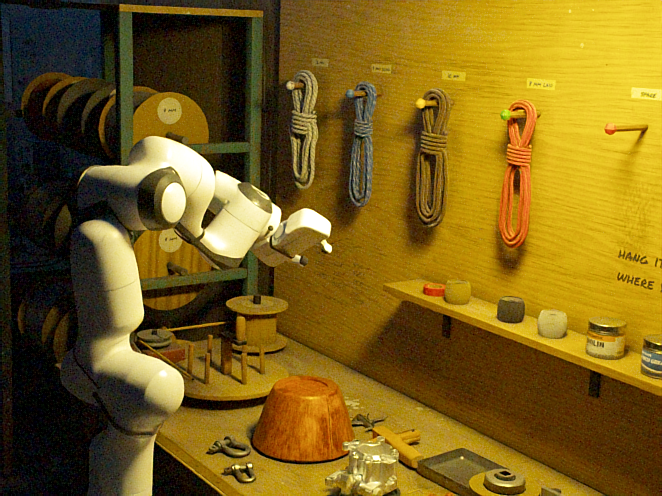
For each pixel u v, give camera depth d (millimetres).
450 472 2479
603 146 2326
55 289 4287
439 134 2680
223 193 2225
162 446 2578
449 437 2694
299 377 2645
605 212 2337
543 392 2540
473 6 2621
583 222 2390
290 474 2445
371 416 2812
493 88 2587
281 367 3007
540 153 2479
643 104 2231
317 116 3219
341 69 3096
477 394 2734
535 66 2469
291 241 2372
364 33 2991
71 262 1822
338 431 2534
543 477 2486
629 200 2281
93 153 3707
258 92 3463
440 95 2648
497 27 2559
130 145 3251
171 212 1826
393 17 2879
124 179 1833
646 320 2273
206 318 3982
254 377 2917
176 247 3516
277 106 3441
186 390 2804
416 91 2826
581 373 2436
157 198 1806
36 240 4288
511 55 2529
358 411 2844
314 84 3118
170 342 3150
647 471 2311
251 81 3442
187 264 3552
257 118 3479
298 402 2511
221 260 2193
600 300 2371
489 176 2625
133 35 4277
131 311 1844
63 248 3958
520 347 2590
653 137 2217
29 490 4389
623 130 2188
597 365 2221
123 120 3223
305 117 3146
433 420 2802
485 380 2704
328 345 3281
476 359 2724
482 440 2684
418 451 2600
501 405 2664
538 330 2402
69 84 4000
